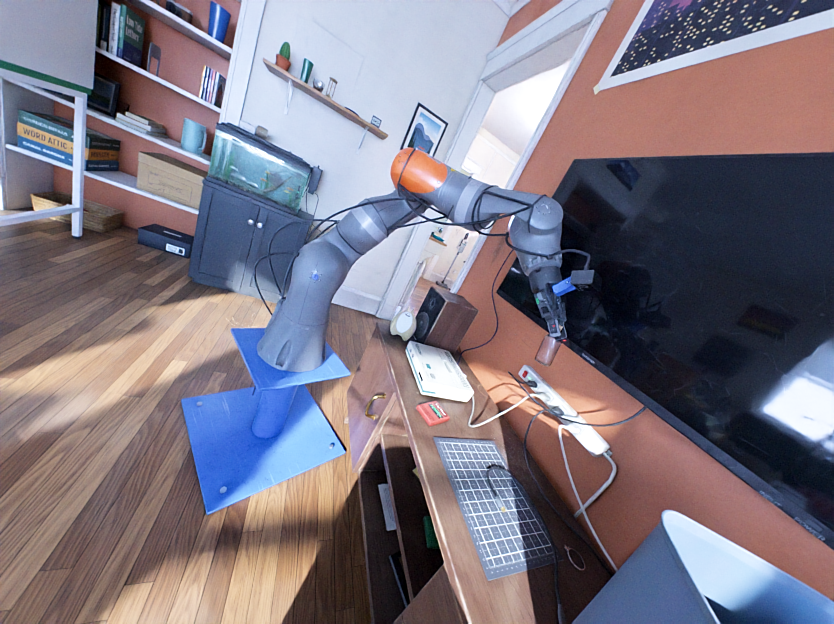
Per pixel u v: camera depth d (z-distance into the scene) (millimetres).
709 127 686
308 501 970
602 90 1020
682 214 627
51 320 1123
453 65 1957
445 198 739
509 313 1130
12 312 1075
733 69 673
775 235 490
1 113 1425
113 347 1146
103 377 1021
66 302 1232
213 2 1549
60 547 634
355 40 1734
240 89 1663
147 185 1779
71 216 1734
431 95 2002
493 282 1213
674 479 570
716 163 596
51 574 595
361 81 1841
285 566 790
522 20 1740
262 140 1699
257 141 1588
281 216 1761
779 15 618
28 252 1387
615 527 634
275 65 1537
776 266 479
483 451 750
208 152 2009
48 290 1243
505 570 489
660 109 809
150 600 628
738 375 484
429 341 1129
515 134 4060
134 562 667
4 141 1474
